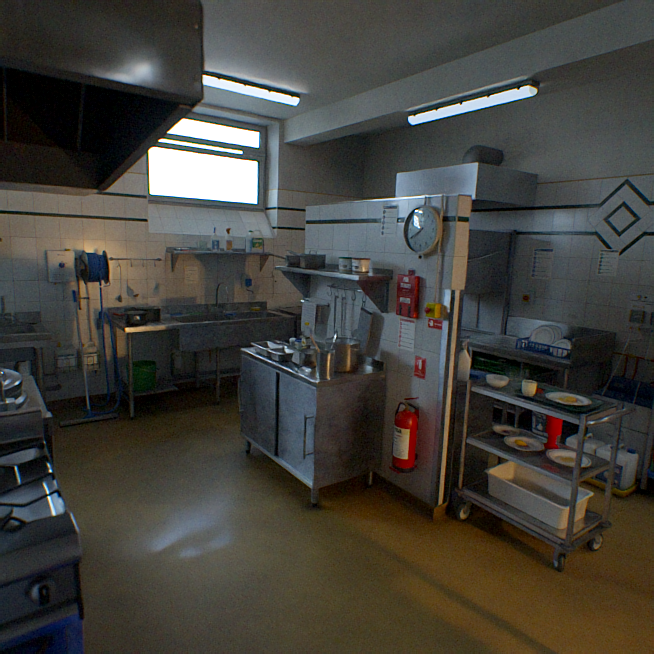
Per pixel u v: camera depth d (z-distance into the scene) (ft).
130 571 8.412
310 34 11.257
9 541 4.396
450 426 10.150
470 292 15.145
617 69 12.754
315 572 8.550
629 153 13.184
